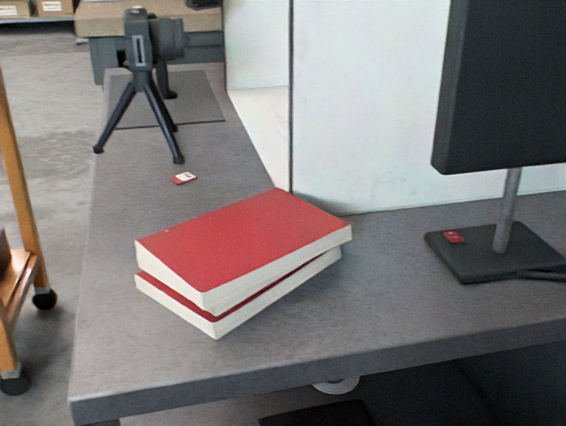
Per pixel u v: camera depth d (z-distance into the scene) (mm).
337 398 1228
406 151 693
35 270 1706
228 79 1151
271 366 488
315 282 591
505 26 495
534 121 545
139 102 1088
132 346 507
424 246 652
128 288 582
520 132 547
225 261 538
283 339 516
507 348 545
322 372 504
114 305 558
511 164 561
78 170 2772
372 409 1202
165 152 888
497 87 519
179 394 478
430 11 622
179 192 769
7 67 4411
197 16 1353
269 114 1029
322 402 1219
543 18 500
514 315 545
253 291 545
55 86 3978
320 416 1165
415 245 654
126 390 464
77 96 3783
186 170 830
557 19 503
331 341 513
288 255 549
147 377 475
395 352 514
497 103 527
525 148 556
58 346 1695
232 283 513
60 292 1924
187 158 868
